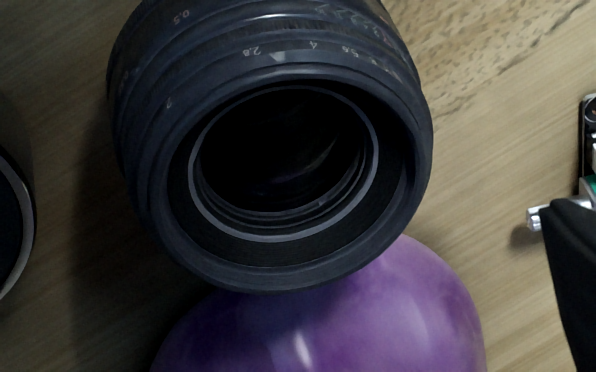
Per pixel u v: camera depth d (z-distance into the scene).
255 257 0.269
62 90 0.297
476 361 0.343
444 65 0.321
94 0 0.287
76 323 0.336
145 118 0.247
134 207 0.258
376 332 0.326
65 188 0.312
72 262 0.325
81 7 0.287
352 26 0.255
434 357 0.329
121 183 0.316
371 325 0.327
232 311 0.323
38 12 0.285
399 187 0.268
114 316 0.338
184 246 0.260
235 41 0.243
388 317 0.329
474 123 0.334
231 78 0.241
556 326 0.383
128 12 0.291
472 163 0.341
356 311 0.326
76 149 0.307
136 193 0.254
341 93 0.254
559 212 0.118
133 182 0.254
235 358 0.320
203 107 0.240
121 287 0.333
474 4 0.314
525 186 0.350
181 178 0.255
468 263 0.360
